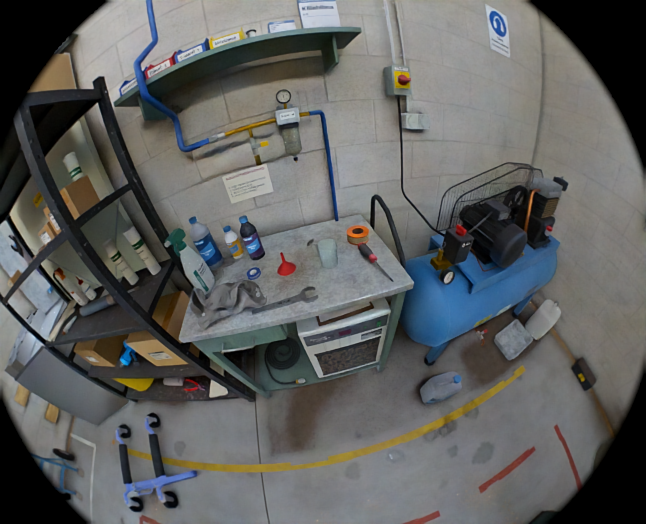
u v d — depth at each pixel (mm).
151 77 301
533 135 761
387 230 1120
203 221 870
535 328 980
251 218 921
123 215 679
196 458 828
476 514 363
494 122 725
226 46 315
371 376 1176
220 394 1055
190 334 580
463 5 274
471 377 993
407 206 1036
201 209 831
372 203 893
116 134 396
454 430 792
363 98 649
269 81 552
